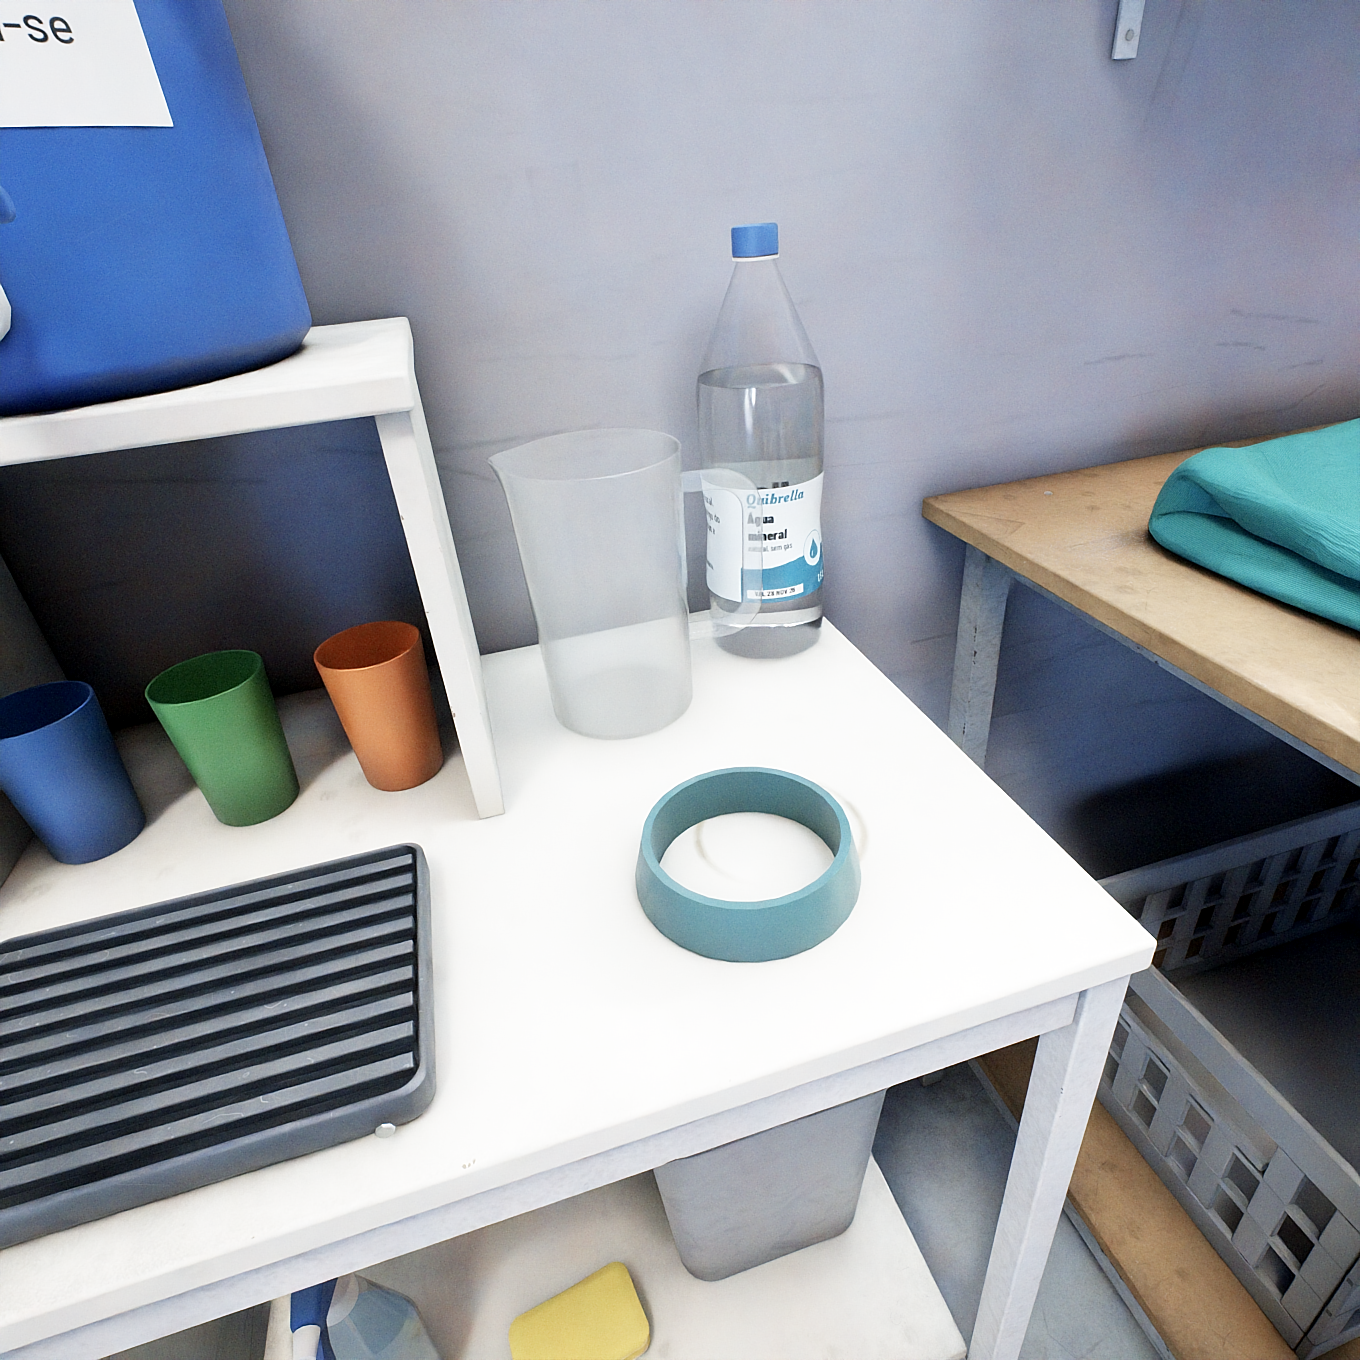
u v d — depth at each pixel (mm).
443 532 490
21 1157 327
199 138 357
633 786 528
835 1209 701
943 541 786
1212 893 1218
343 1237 323
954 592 818
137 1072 350
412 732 525
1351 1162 799
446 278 567
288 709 646
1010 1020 406
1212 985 979
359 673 489
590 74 536
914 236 643
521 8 510
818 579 635
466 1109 348
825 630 689
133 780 578
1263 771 1110
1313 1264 646
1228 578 555
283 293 413
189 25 350
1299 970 987
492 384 607
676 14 534
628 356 625
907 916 419
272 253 405
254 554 615
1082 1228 800
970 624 767
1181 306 740
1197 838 1140
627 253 591
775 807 490
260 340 397
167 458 570
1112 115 643
